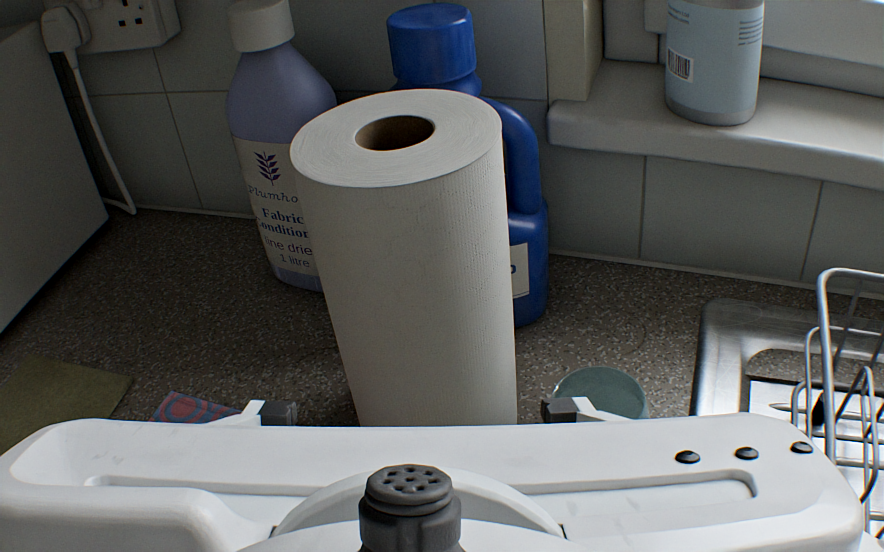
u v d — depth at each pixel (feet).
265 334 2.003
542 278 1.838
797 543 0.373
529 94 1.834
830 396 1.102
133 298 2.204
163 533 0.360
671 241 1.976
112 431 0.556
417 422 1.426
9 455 0.453
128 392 1.877
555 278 2.048
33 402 1.857
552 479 0.483
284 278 2.142
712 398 1.630
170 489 0.383
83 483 0.455
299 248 2.015
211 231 2.444
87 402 1.840
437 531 0.207
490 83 1.851
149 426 0.572
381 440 0.558
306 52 1.969
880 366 1.622
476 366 1.369
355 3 1.816
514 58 1.779
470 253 1.208
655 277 2.001
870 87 1.733
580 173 1.939
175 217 2.551
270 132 1.773
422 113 1.268
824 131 1.612
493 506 0.387
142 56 2.165
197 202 2.535
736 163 1.668
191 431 0.566
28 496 0.368
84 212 2.396
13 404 1.857
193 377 1.899
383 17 1.820
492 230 1.230
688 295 1.928
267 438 0.558
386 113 1.284
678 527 0.399
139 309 2.157
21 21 2.224
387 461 0.518
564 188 1.990
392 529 0.205
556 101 1.833
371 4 1.804
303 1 1.858
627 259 2.056
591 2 1.760
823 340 1.206
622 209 1.967
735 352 1.733
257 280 2.197
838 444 1.484
